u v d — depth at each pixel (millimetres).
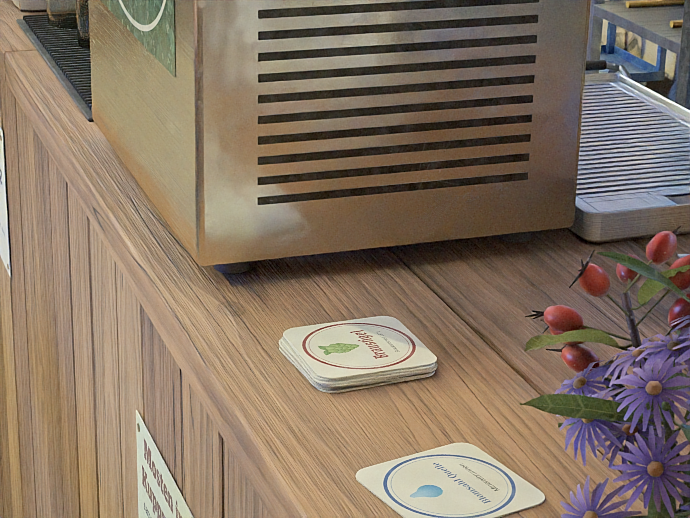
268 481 1100
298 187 1364
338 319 1315
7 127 2219
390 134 1375
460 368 1235
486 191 1424
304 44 1322
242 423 1149
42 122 1841
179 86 1355
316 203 1374
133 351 1563
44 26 2163
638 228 1489
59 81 1948
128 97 1548
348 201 1383
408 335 1263
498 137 1409
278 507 1083
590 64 4361
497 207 1433
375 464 1094
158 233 1486
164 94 1409
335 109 1351
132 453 1619
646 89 1861
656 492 633
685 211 1500
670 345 670
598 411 644
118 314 1615
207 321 1306
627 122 1759
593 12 4666
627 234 1488
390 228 1405
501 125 1407
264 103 1328
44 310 2065
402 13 1341
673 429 627
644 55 5209
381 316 1295
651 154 1659
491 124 1402
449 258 1444
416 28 1349
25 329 2253
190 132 1336
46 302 2042
